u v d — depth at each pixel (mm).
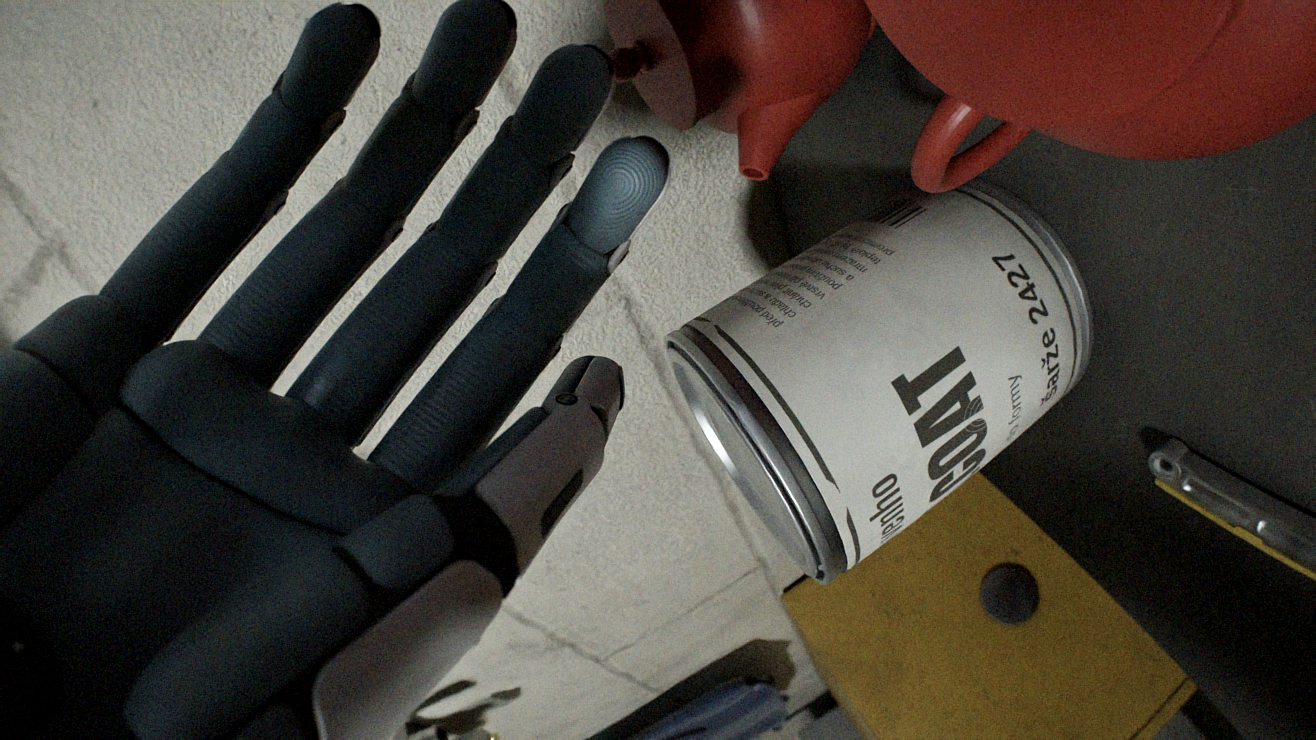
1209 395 113
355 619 50
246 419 68
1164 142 53
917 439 141
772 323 155
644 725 859
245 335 77
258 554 62
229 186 72
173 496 57
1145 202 108
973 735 484
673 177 301
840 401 140
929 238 154
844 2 134
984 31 56
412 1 194
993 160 107
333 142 216
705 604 642
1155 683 418
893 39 72
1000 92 60
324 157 218
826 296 154
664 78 162
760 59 141
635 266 327
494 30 71
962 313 142
